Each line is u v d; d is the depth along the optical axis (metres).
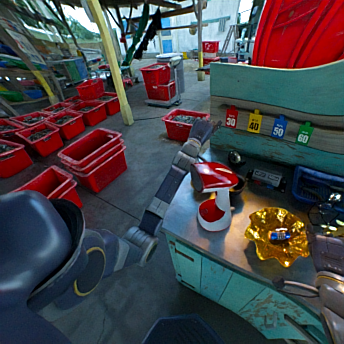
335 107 0.611
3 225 0.146
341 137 0.654
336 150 0.686
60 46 6.203
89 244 0.222
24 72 3.996
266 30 2.100
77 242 0.191
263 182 0.802
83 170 1.684
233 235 0.631
